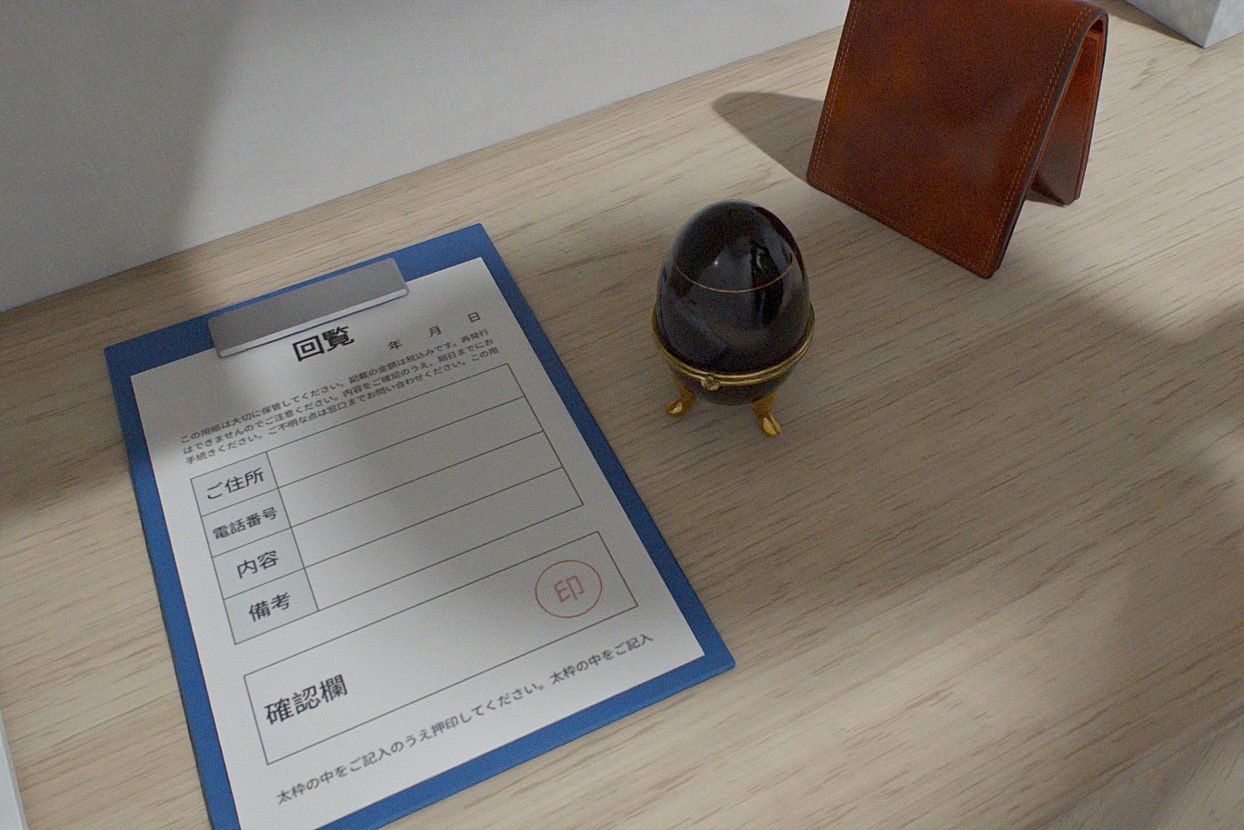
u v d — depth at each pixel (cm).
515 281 51.3
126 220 51.6
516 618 40.1
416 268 51.7
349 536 42.6
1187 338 47.3
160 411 47.0
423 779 36.6
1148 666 38.2
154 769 37.7
